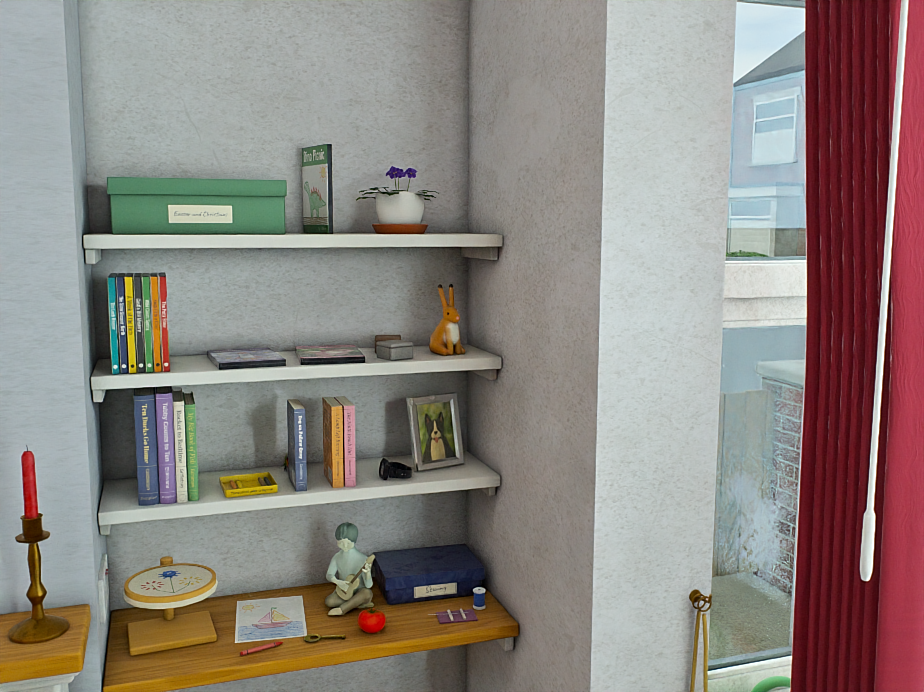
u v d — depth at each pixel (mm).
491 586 2103
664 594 1650
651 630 1651
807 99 1537
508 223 1909
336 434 1891
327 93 2009
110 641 1847
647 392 1582
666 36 1504
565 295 1657
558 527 1729
